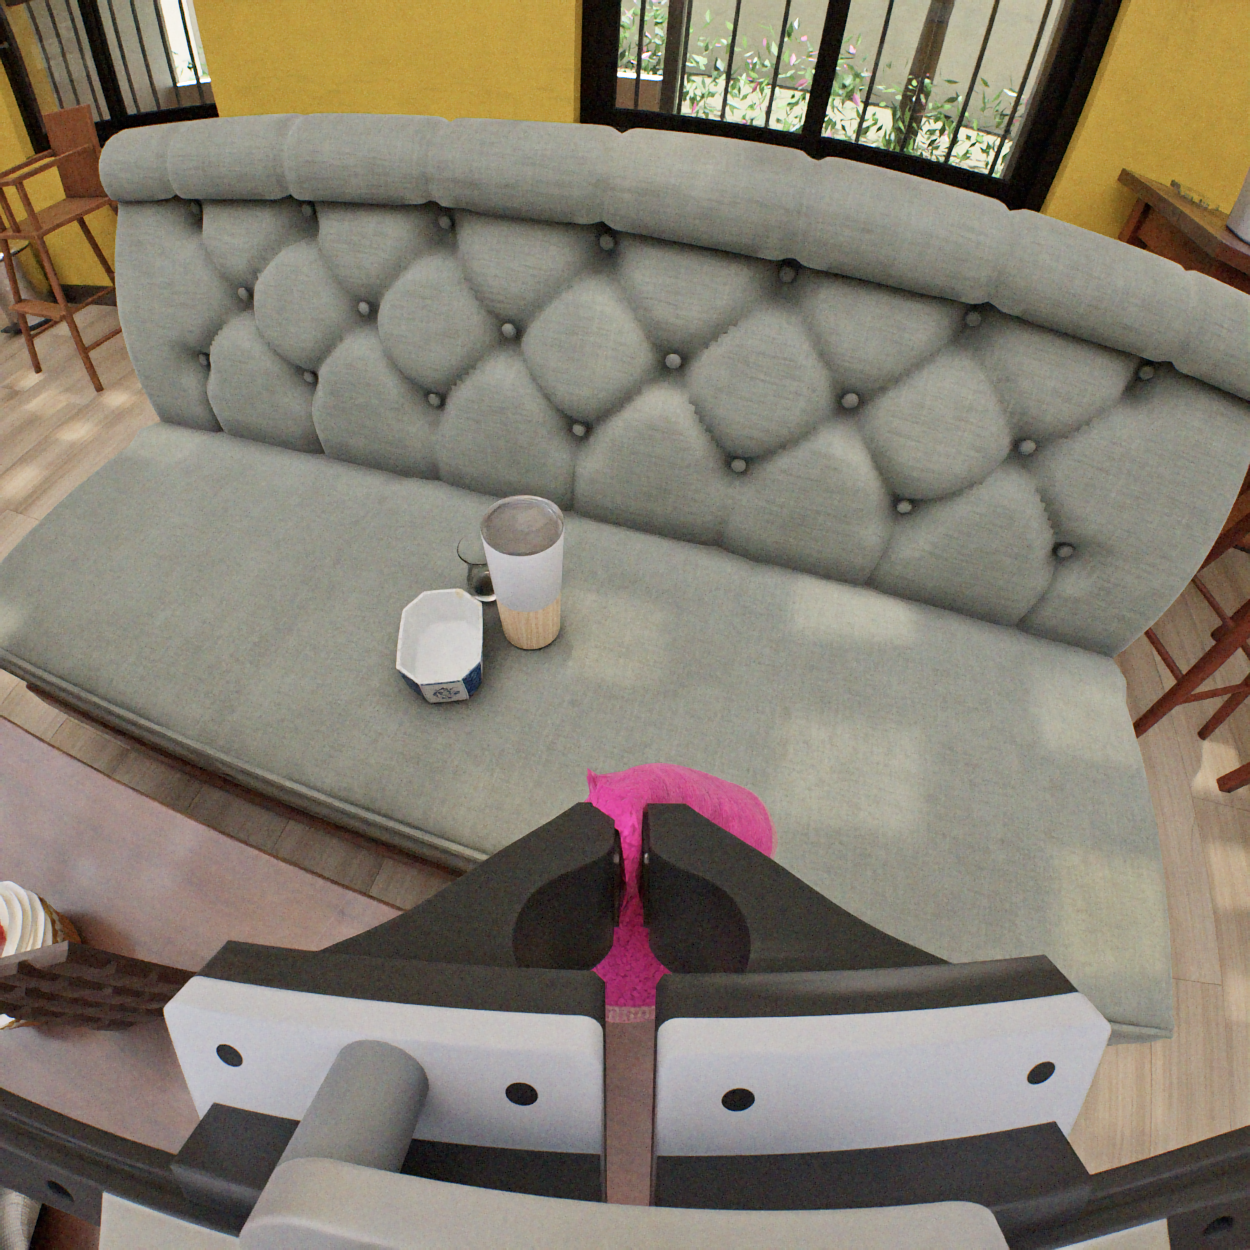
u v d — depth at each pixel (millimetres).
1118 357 604
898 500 794
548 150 634
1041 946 542
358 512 901
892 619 804
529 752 656
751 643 779
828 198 584
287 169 706
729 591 836
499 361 805
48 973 145
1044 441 678
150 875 259
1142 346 570
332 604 782
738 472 828
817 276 665
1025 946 543
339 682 705
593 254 736
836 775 657
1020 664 769
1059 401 633
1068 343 612
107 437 1655
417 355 806
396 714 675
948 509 733
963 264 580
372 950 71
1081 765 674
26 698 1096
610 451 819
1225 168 927
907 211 571
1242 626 851
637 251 698
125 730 746
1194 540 646
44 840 262
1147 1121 711
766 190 595
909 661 756
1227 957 866
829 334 676
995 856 596
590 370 759
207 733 671
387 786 626
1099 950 539
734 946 83
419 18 1224
